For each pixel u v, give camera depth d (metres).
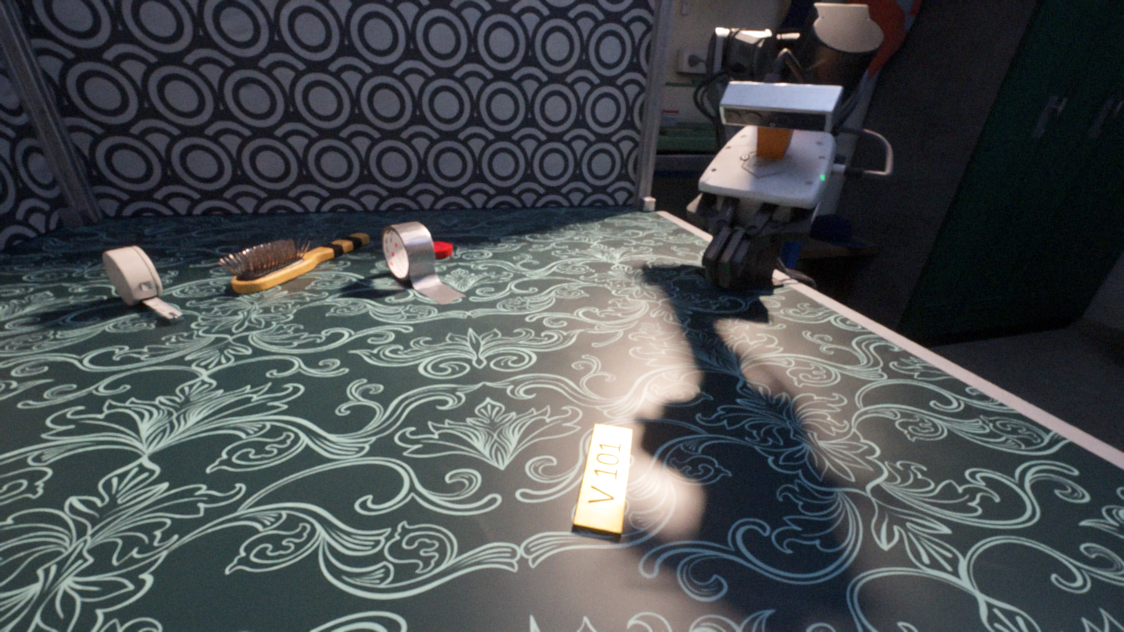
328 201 0.915
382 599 0.242
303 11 0.775
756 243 0.401
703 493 0.314
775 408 0.403
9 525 0.273
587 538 0.279
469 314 0.544
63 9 0.702
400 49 0.833
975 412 0.410
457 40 0.850
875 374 0.460
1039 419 0.409
